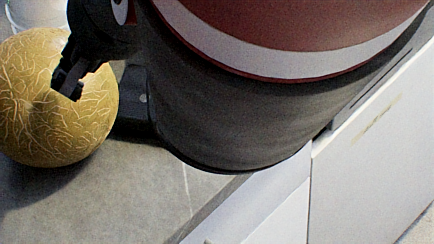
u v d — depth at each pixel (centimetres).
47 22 93.2
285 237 122.8
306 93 23.8
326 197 126.6
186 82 26.2
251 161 37.4
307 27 18.7
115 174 93.7
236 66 22.8
